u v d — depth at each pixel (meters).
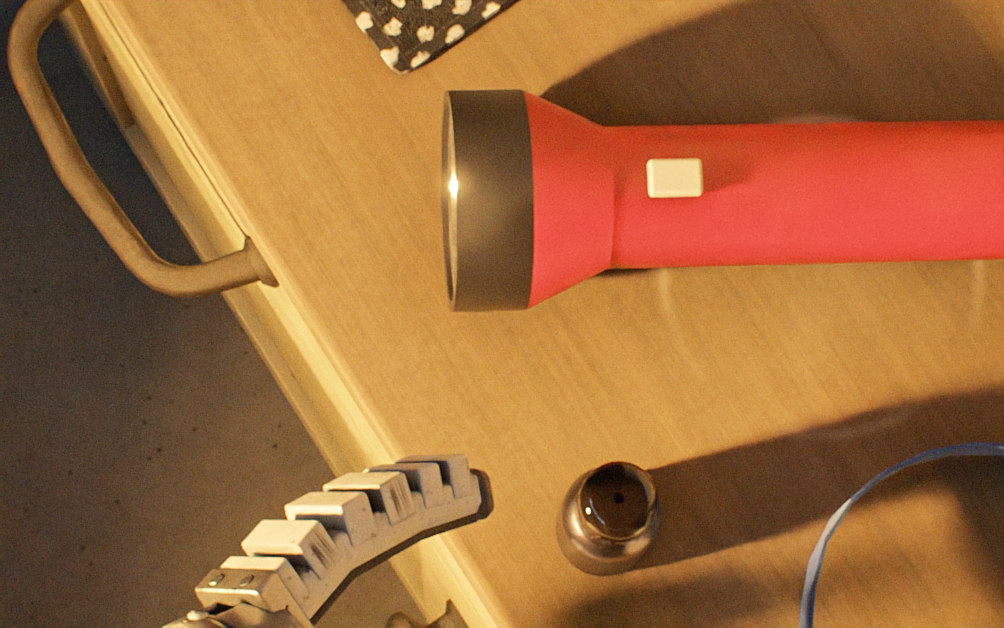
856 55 0.843
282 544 0.661
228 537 1.608
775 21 0.844
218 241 1.389
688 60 0.841
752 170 0.784
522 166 0.766
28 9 0.942
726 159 0.785
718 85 0.839
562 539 0.786
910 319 0.827
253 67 0.836
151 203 1.645
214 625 0.640
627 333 0.824
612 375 0.821
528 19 0.842
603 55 0.840
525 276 0.774
